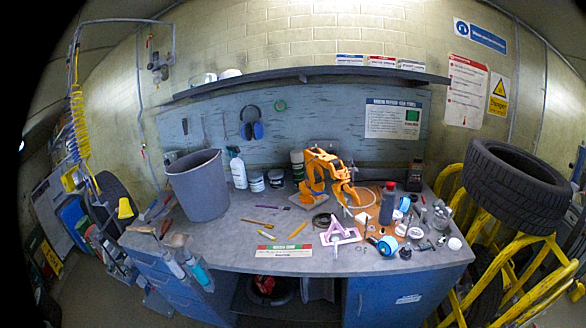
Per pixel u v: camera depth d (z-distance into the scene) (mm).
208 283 609
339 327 1206
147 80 754
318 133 1003
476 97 855
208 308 872
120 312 895
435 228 756
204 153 885
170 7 479
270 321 1230
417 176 956
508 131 937
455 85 836
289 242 720
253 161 1083
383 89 873
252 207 910
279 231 771
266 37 736
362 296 703
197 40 689
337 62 700
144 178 1147
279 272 612
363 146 1038
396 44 753
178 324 1049
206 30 664
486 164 590
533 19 344
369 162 1105
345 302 759
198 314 966
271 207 898
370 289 675
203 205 758
